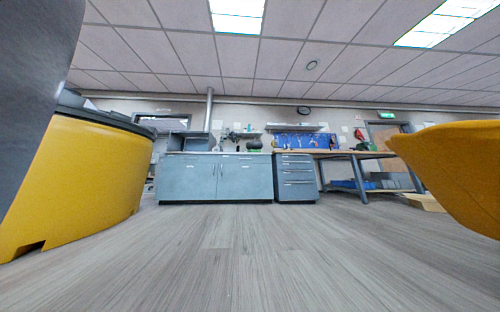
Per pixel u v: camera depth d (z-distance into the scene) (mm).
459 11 1079
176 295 333
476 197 315
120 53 1477
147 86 2062
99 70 1729
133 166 873
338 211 1018
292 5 1039
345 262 455
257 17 1122
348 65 1632
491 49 1409
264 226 742
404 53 1462
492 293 342
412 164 457
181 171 1227
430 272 412
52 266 431
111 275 395
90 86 2067
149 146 1053
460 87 2055
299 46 1384
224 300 321
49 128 560
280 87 2073
